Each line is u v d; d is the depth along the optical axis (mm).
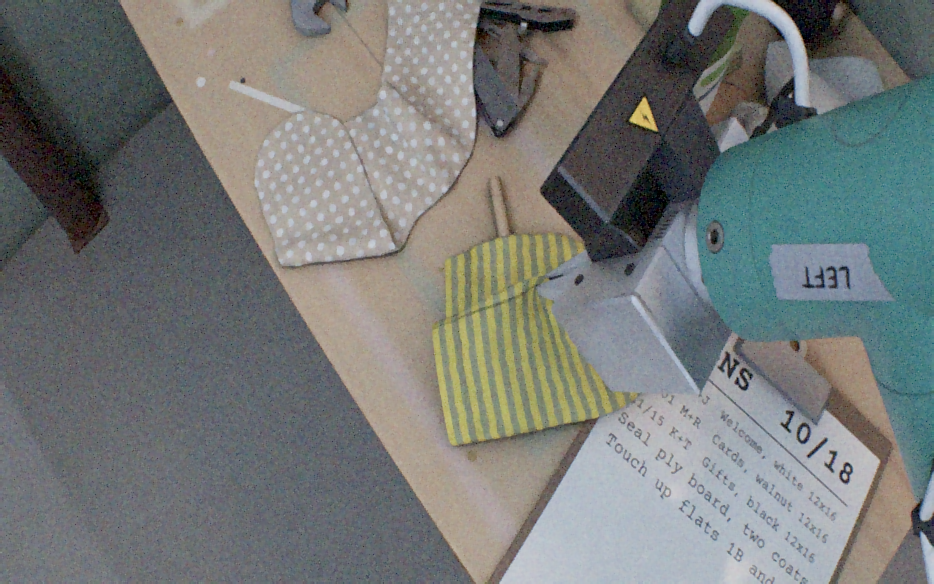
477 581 505
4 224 1309
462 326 519
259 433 1277
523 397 521
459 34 616
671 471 526
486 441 537
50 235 1396
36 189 1203
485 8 636
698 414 539
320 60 641
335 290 572
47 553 1191
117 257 1382
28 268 1372
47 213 1397
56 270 1372
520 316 517
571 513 516
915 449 256
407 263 580
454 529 516
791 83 361
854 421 538
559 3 663
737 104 579
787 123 302
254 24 654
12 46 1078
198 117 622
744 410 540
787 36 281
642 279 332
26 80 1150
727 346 556
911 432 253
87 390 1294
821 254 251
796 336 294
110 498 1231
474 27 617
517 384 522
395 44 643
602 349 384
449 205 596
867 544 510
